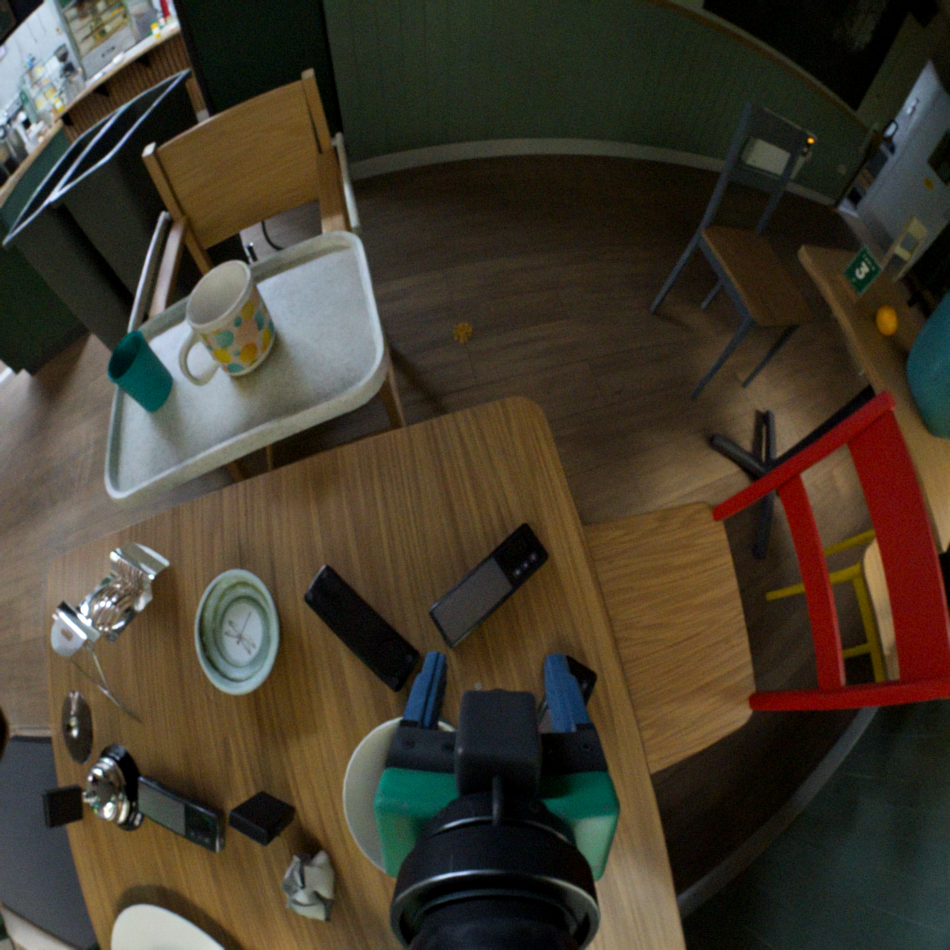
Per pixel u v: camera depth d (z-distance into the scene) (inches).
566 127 67.47
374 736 7.46
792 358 58.14
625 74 57.00
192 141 16.66
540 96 60.16
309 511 13.16
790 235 76.41
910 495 10.70
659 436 49.34
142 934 6.17
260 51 39.94
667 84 58.98
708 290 61.17
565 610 12.56
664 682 22.44
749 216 75.24
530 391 50.23
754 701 21.29
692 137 71.97
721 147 74.68
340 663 11.56
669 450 48.74
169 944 6.46
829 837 22.02
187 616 11.47
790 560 44.37
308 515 13.11
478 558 13.00
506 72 54.53
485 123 63.45
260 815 8.33
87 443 43.94
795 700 17.58
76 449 43.41
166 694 10.39
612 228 64.27
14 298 32.83
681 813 33.46
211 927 7.45
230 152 18.95
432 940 2.07
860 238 92.41
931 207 61.02
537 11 44.46
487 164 69.18
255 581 11.32
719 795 33.95
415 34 44.54
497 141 67.62
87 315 27.91
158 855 8.07
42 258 18.96
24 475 40.59
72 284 23.60
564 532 13.46
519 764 3.51
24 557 35.81
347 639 11.22
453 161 69.04
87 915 18.62
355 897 8.88
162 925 6.60
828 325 64.43
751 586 42.92
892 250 42.51
